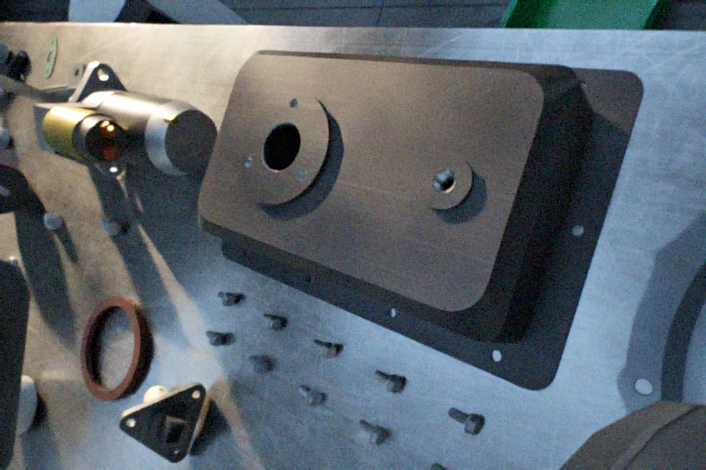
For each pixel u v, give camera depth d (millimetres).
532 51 333
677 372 237
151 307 510
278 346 409
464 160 267
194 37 553
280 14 1757
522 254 257
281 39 473
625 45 302
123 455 492
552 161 258
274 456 391
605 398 274
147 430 414
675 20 1057
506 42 345
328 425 369
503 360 305
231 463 414
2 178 681
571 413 282
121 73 627
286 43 468
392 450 338
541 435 289
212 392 441
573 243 295
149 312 510
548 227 281
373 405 352
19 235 703
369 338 363
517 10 1154
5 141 769
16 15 3140
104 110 490
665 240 272
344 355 372
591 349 282
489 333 258
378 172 300
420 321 340
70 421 553
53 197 668
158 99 468
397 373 346
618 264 283
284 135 448
